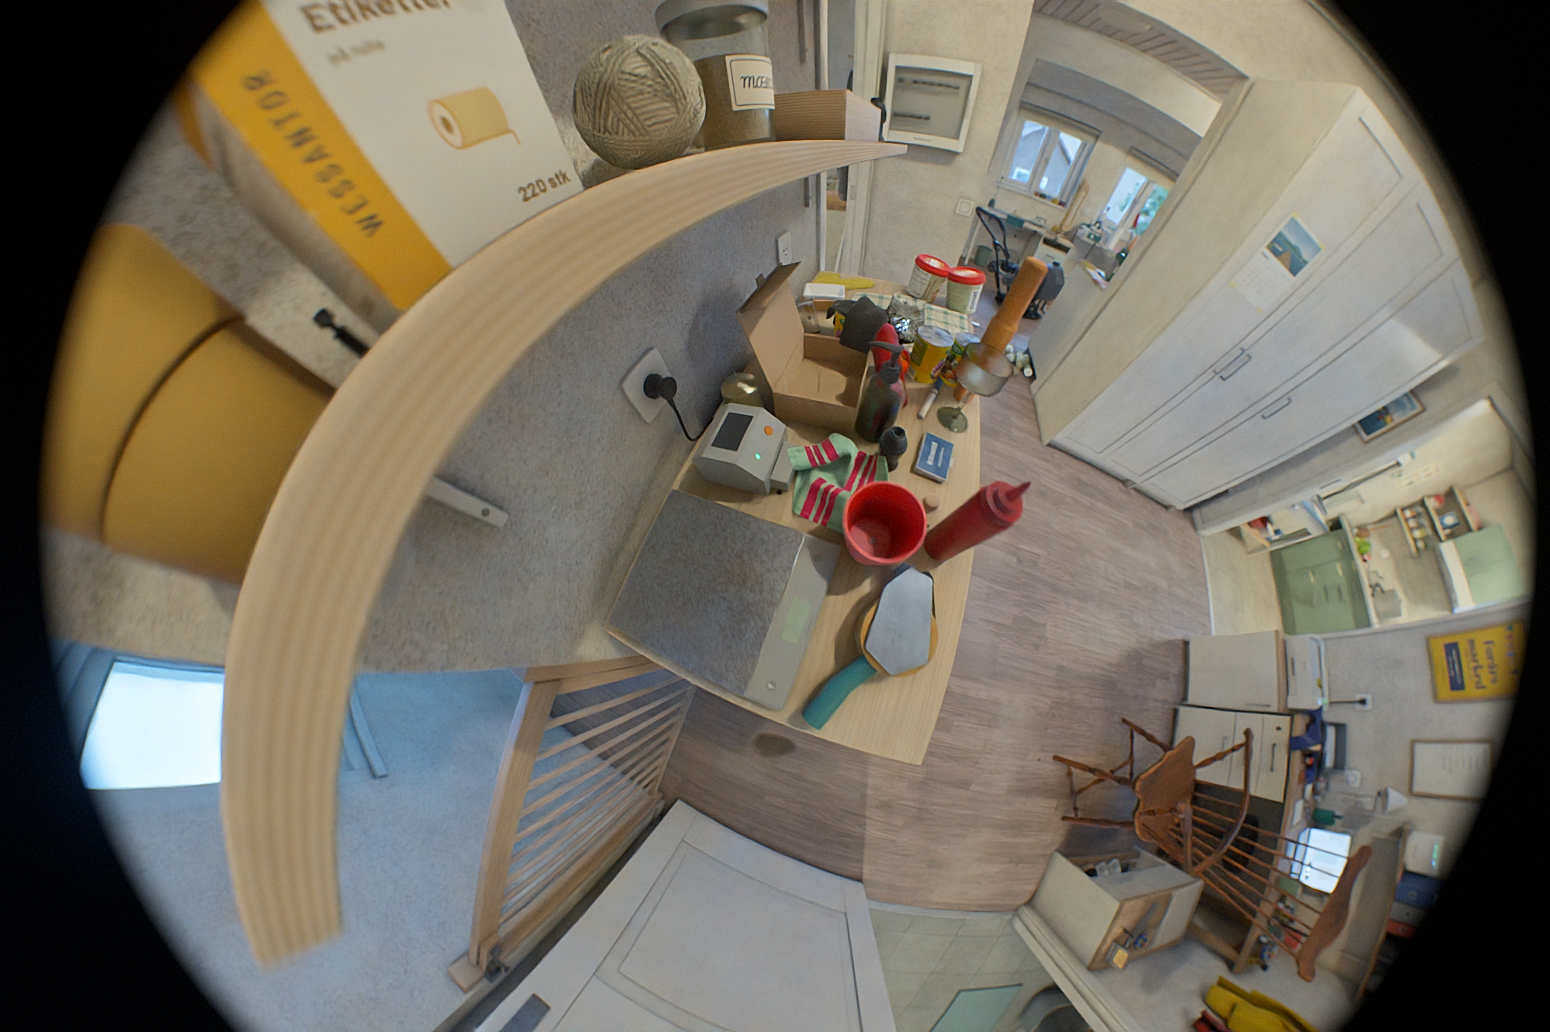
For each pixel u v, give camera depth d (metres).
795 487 0.448
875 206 1.043
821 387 0.529
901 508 0.357
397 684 0.520
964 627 1.135
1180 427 0.767
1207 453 0.727
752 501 0.446
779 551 0.376
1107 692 0.888
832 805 0.887
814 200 0.544
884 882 0.703
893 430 0.385
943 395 0.512
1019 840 0.686
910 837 0.788
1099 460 1.281
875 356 0.465
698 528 0.397
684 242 0.282
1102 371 0.945
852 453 0.407
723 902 0.488
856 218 1.104
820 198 0.546
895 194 0.947
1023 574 1.194
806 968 0.310
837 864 0.765
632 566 0.418
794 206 0.476
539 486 0.240
